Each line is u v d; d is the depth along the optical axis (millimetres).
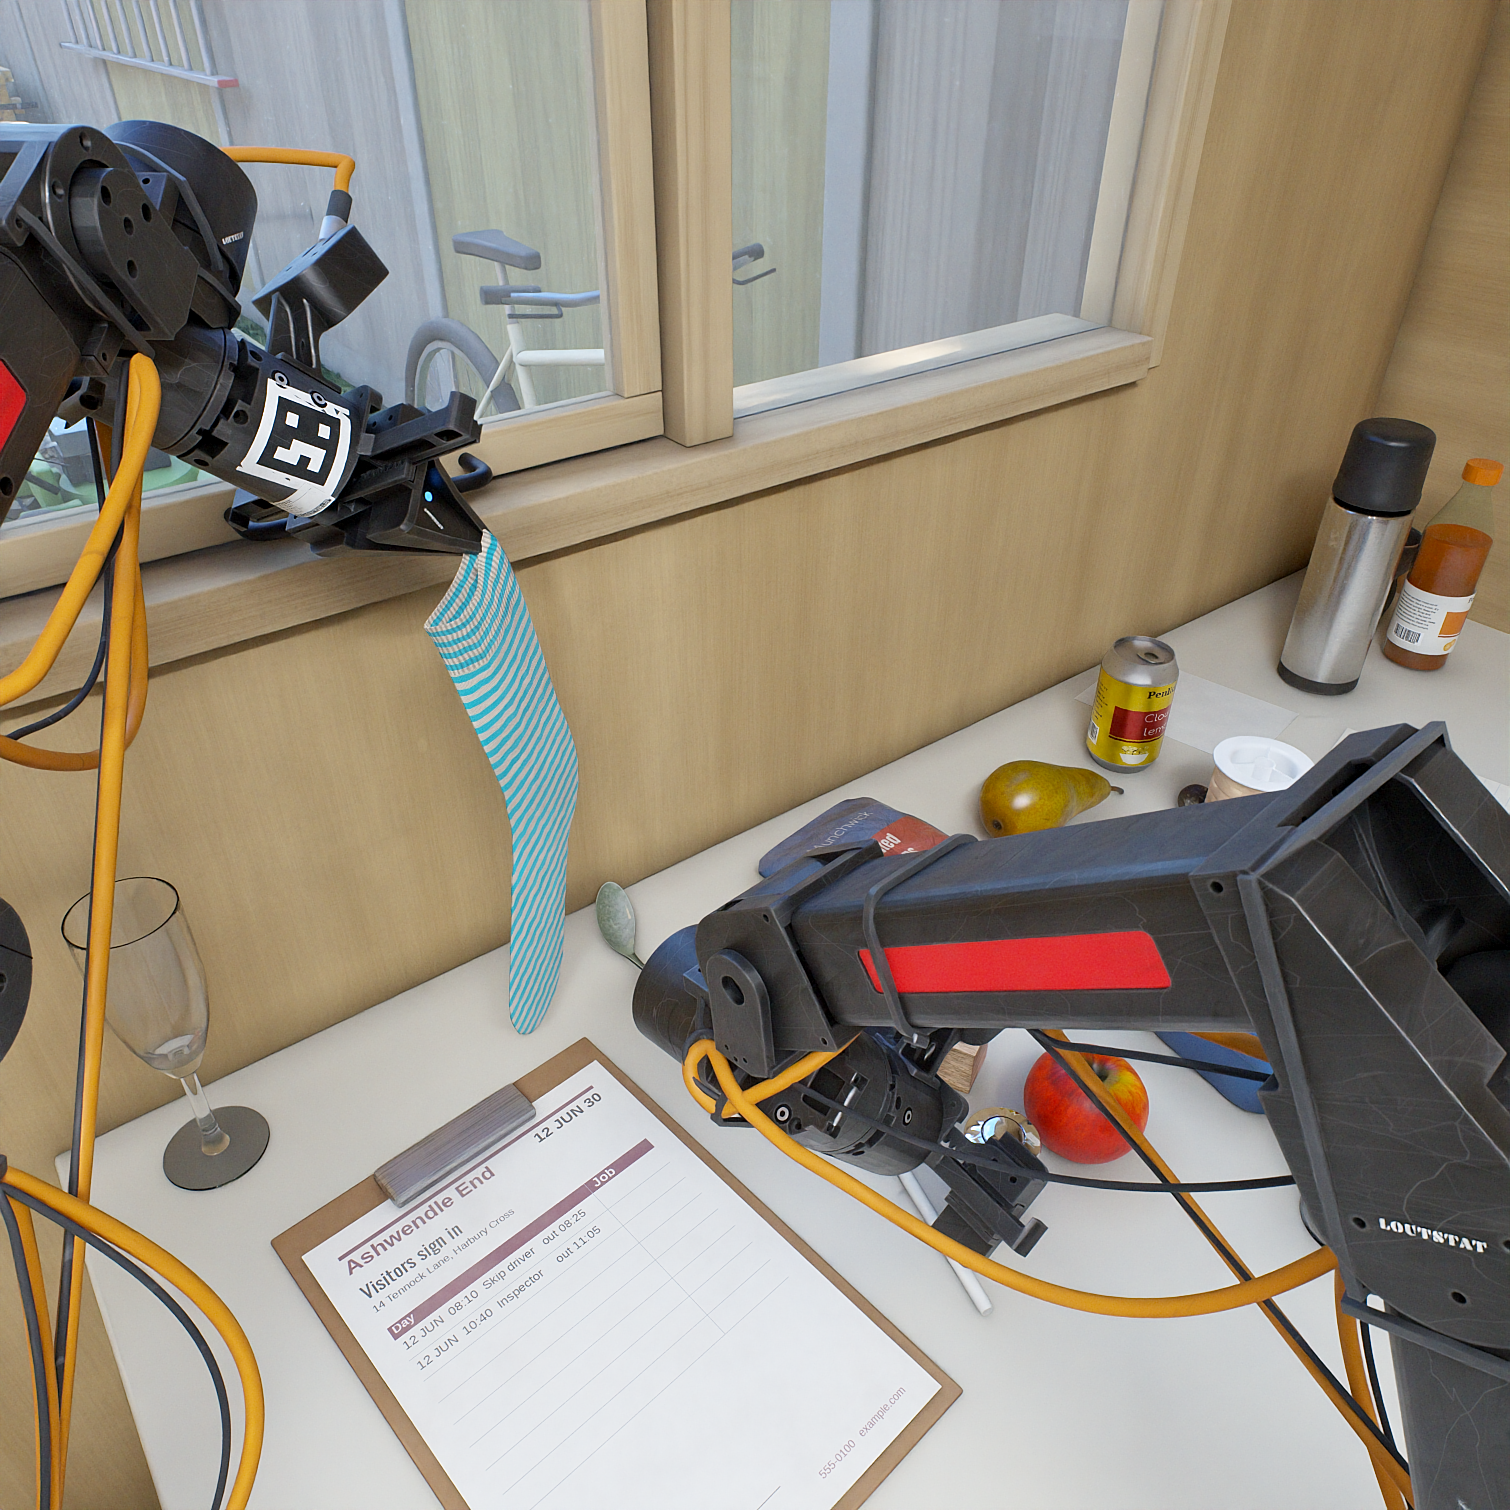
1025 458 1009
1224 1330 636
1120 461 1097
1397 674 1213
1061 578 1126
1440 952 296
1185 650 1255
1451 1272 252
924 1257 672
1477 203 1205
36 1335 365
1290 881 249
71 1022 701
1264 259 1089
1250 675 1212
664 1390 605
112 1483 901
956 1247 454
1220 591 1333
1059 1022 338
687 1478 570
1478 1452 287
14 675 335
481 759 799
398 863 796
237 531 625
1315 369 1237
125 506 383
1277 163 1035
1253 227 1056
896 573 974
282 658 677
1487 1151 235
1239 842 268
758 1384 607
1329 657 1153
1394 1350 296
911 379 912
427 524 559
